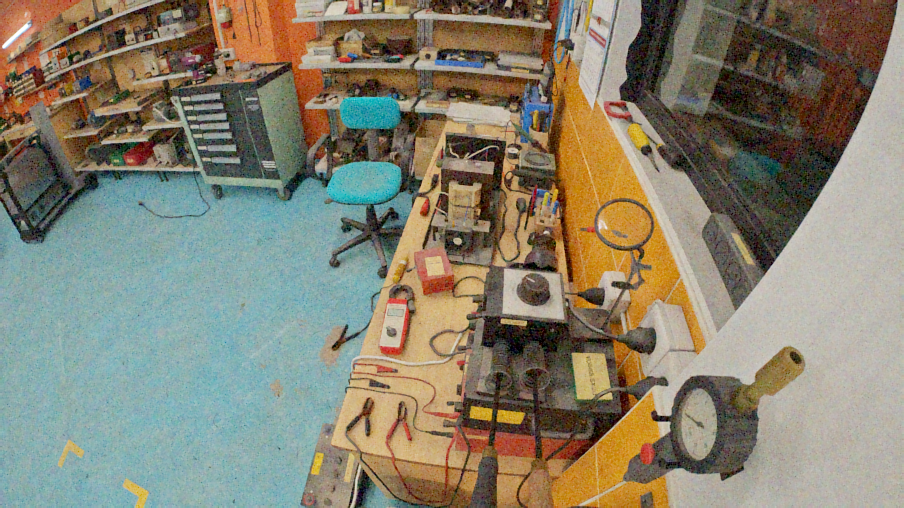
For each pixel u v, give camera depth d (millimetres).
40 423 1114
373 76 2520
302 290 2003
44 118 2009
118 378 1443
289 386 1570
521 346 571
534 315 525
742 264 435
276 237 2323
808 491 142
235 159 2314
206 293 1929
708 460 191
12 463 857
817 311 172
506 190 1395
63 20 1970
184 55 2126
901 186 110
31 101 2644
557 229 1236
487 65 2134
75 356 1469
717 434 189
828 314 162
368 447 687
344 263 2179
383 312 946
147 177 2897
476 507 309
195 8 1991
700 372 299
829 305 163
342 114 1911
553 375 551
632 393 439
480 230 1090
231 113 2083
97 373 1432
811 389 165
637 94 1014
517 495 669
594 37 1112
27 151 1899
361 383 794
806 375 172
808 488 143
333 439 692
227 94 1986
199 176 2892
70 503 899
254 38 2164
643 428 376
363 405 740
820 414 153
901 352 103
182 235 2295
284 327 1810
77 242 2172
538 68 2028
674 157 710
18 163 1766
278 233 2353
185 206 2553
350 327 1844
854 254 146
